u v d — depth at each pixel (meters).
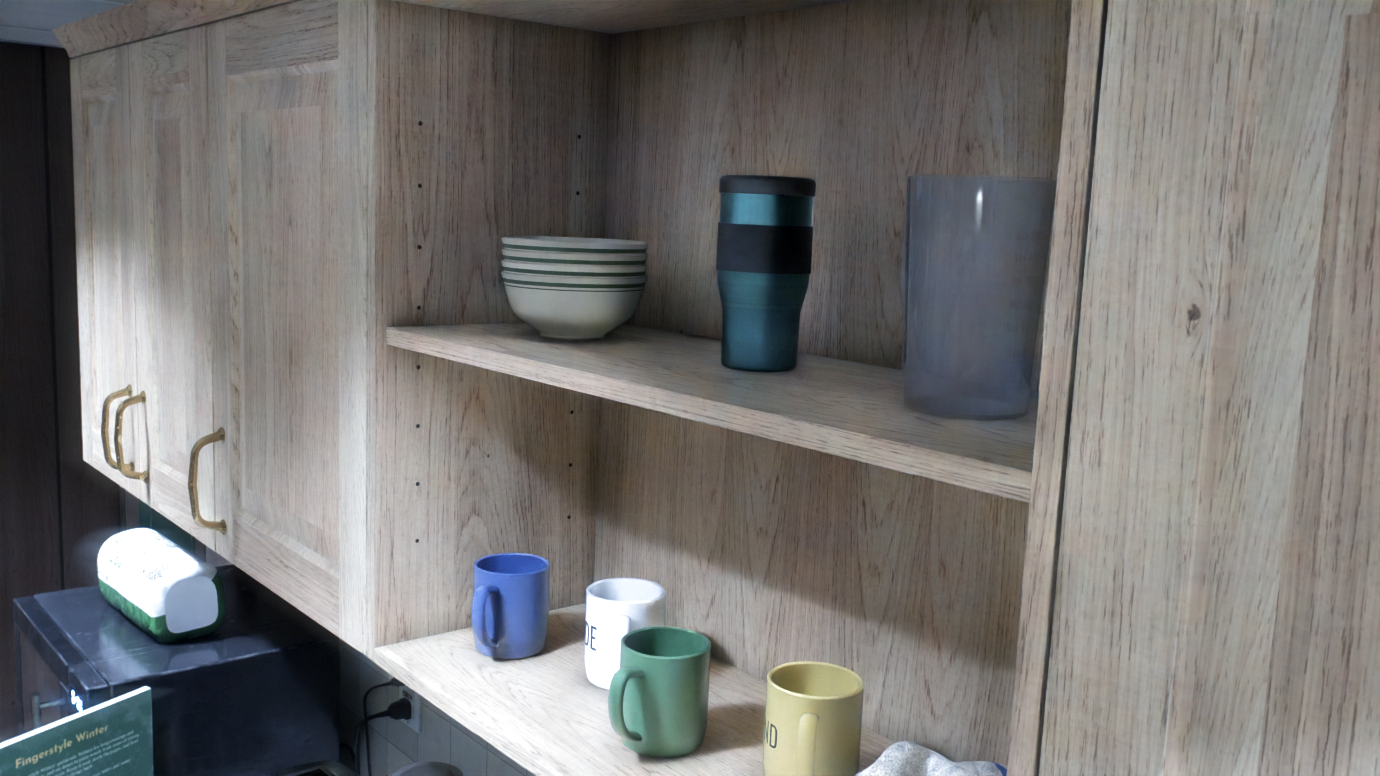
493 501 1.392
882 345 1.120
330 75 1.331
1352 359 0.534
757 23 1.219
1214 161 0.574
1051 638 0.661
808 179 1.029
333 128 1.329
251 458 1.571
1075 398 0.639
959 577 1.070
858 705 1.012
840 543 1.177
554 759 1.074
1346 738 0.546
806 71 1.172
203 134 1.627
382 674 2.046
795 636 1.234
